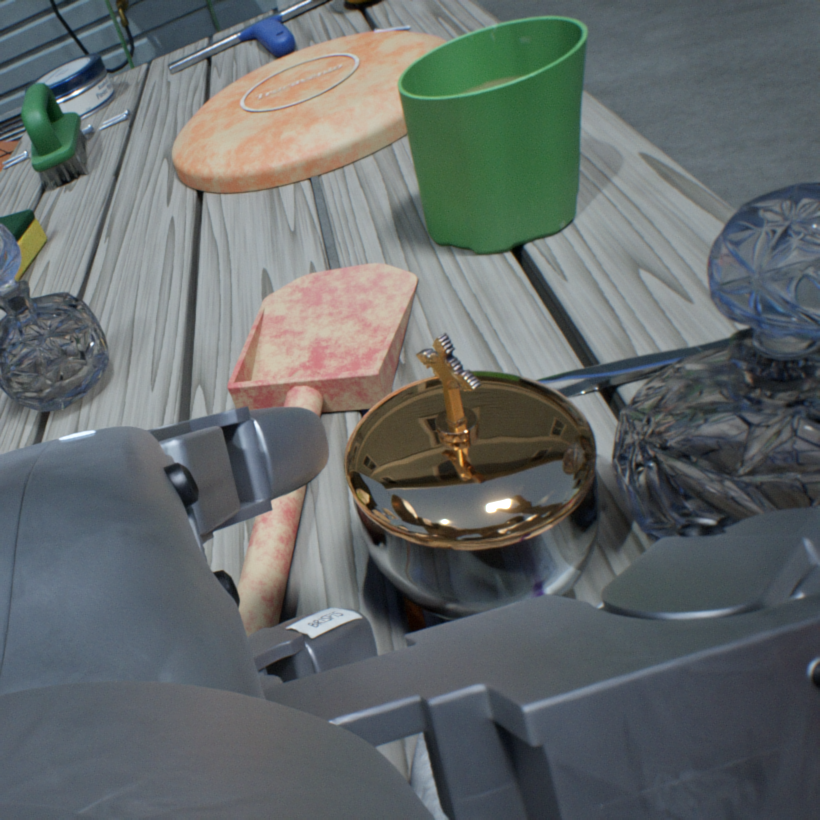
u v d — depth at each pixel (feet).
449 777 0.202
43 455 0.298
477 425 0.655
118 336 1.523
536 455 0.621
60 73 3.032
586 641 0.216
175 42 10.801
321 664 0.549
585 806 0.187
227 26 10.602
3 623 0.184
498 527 0.601
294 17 2.900
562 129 1.083
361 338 1.181
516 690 0.196
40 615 0.185
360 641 0.588
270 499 0.558
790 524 0.283
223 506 0.471
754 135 5.380
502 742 0.204
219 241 1.670
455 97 1.061
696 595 0.229
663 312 0.984
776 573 0.232
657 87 6.420
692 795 0.190
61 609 0.186
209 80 2.859
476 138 1.091
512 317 1.094
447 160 1.151
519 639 0.229
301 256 1.474
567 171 1.135
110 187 2.261
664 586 0.243
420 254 1.314
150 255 1.759
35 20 10.767
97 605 0.186
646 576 0.256
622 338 0.978
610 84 6.787
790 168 4.958
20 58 11.161
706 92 6.057
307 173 1.721
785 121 5.360
